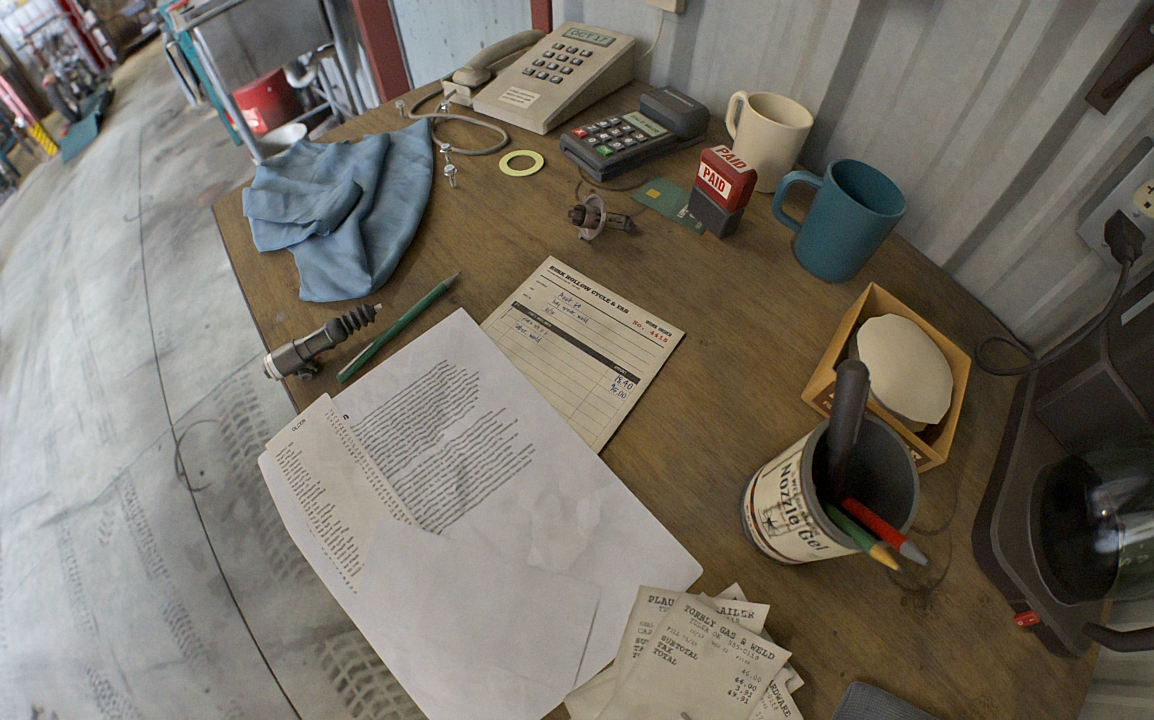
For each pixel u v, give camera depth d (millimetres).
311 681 789
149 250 1550
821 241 347
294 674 794
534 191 436
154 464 1045
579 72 491
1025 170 257
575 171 452
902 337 279
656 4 448
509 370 330
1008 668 190
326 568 266
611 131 437
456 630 243
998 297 368
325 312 367
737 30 438
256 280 392
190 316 1328
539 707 220
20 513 908
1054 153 229
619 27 567
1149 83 121
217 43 865
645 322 352
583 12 589
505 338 345
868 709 195
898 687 204
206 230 1570
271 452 301
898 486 201
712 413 313
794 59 410
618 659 223
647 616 219
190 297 1375
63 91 2349
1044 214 270
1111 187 171
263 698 754
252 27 908
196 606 851
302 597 889
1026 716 165
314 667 807
